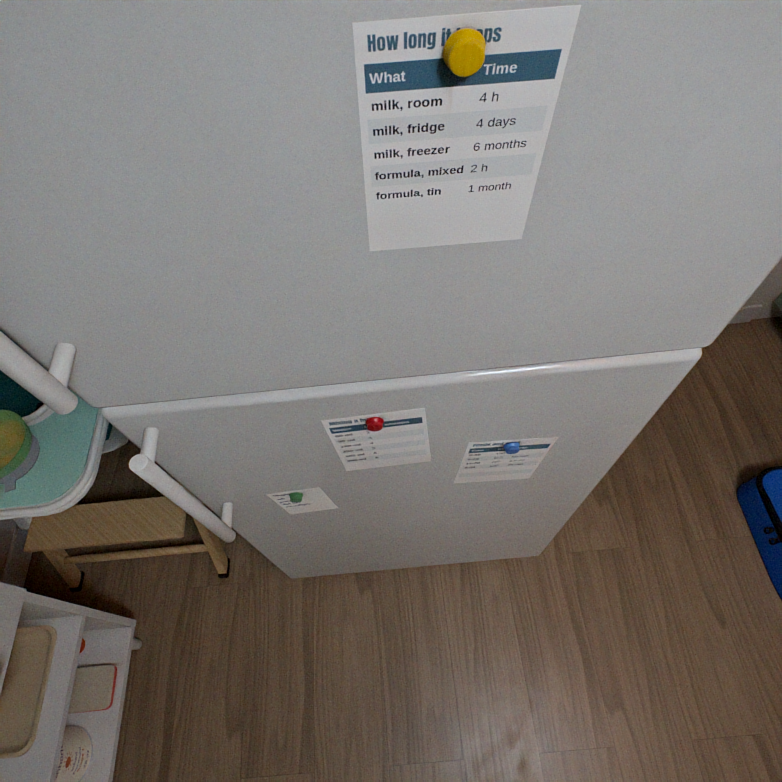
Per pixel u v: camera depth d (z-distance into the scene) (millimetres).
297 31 285
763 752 1269
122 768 1341
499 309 508
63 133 325
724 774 1253
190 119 323
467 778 1283
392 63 303
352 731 1348
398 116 331
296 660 1438
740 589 1451
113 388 576
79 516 1380
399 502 986
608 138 356
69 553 1630
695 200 409
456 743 1320
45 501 888
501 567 1523
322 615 1491
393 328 521
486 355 576
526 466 874
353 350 548
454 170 368
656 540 1531
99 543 1341
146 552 1500
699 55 313
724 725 1301
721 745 1281
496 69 310
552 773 1277
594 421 743
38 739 1068
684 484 1607
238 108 319
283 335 517
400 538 1210
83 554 1626
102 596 1559
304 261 433
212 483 835
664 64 316
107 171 349
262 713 1381
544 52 304
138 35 281
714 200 410
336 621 1480
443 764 1300
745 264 478
